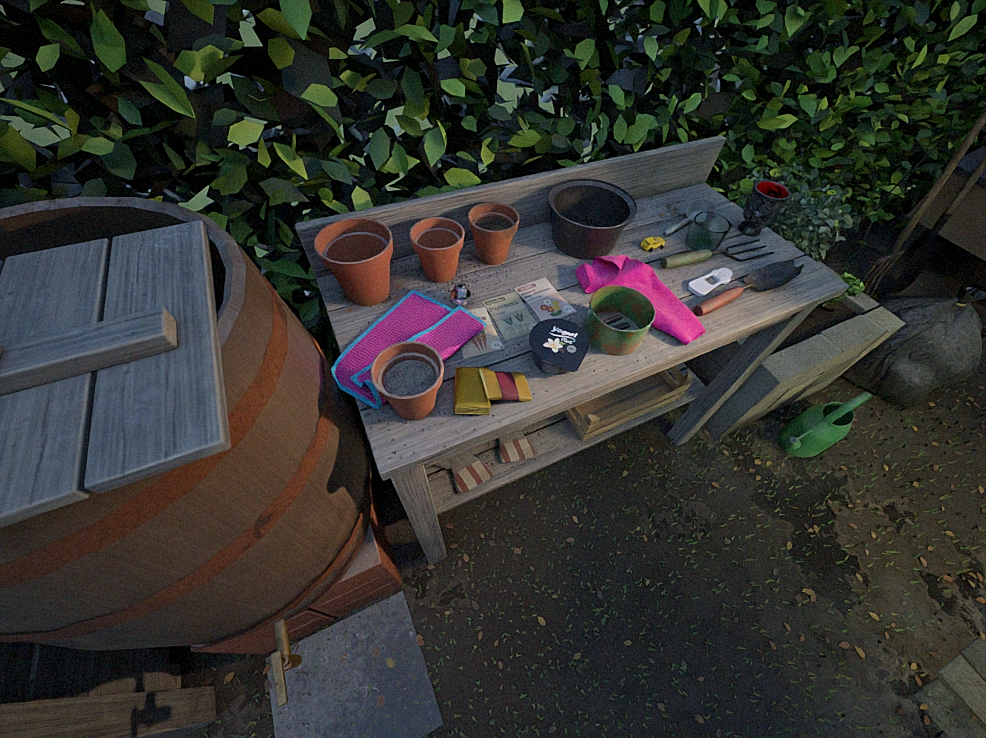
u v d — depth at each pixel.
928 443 1.640
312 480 0.582
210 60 0.590
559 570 1.296
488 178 1.416
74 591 0.391
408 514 0.846
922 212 1.753
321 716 1.058
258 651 1.077
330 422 0.618
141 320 0.372
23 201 0.602
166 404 0.346
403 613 1.202
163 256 0.459
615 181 1.010
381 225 0.763
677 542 1.364
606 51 1.088
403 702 1.082
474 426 0.662
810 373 1.368
